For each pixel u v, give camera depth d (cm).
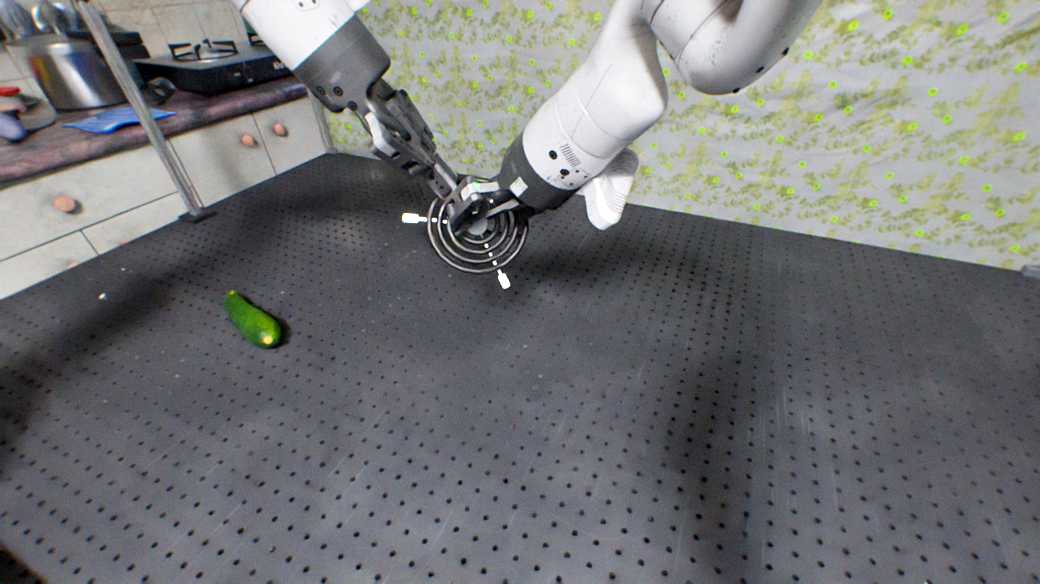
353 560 47.7
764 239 99.4
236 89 150.1
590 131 32.5
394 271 91.2
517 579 46.1
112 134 113.4
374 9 112.9
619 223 106.1
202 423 62.0
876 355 70.7
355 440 59.5
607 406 63.5
